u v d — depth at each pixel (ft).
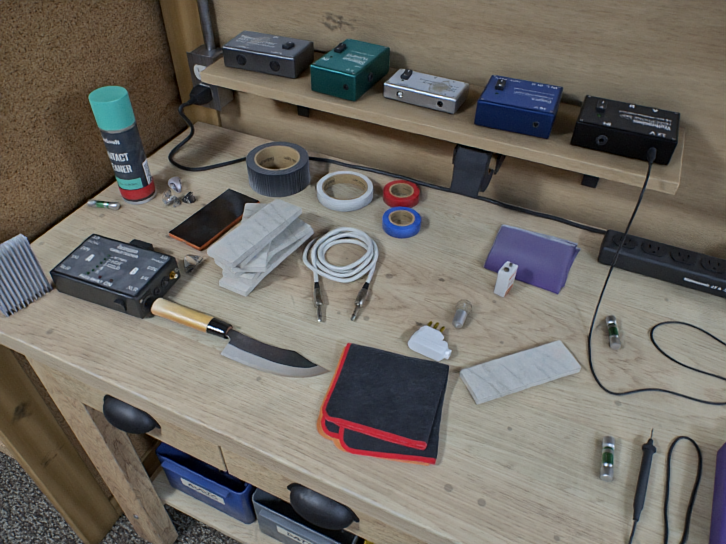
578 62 2.712
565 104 2.837
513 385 2.372
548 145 2.556
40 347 2.536
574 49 2.684
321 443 2.209
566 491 2.079
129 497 4.024
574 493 2.074
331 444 2.207
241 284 2.787
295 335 2.600
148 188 3.272
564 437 2.238
